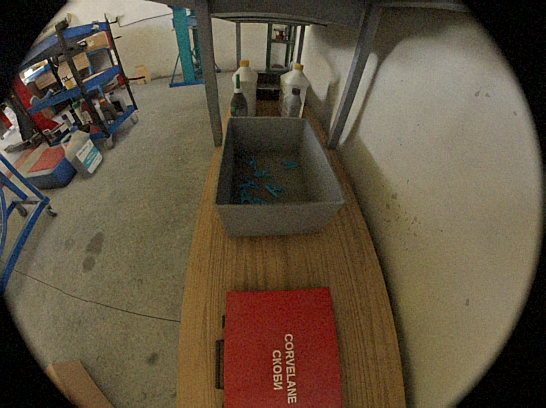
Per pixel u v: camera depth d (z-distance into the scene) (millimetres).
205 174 871
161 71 2143
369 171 610
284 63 2139
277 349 278
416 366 268
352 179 742
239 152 712
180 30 1296
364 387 250
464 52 169
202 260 442
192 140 1059
